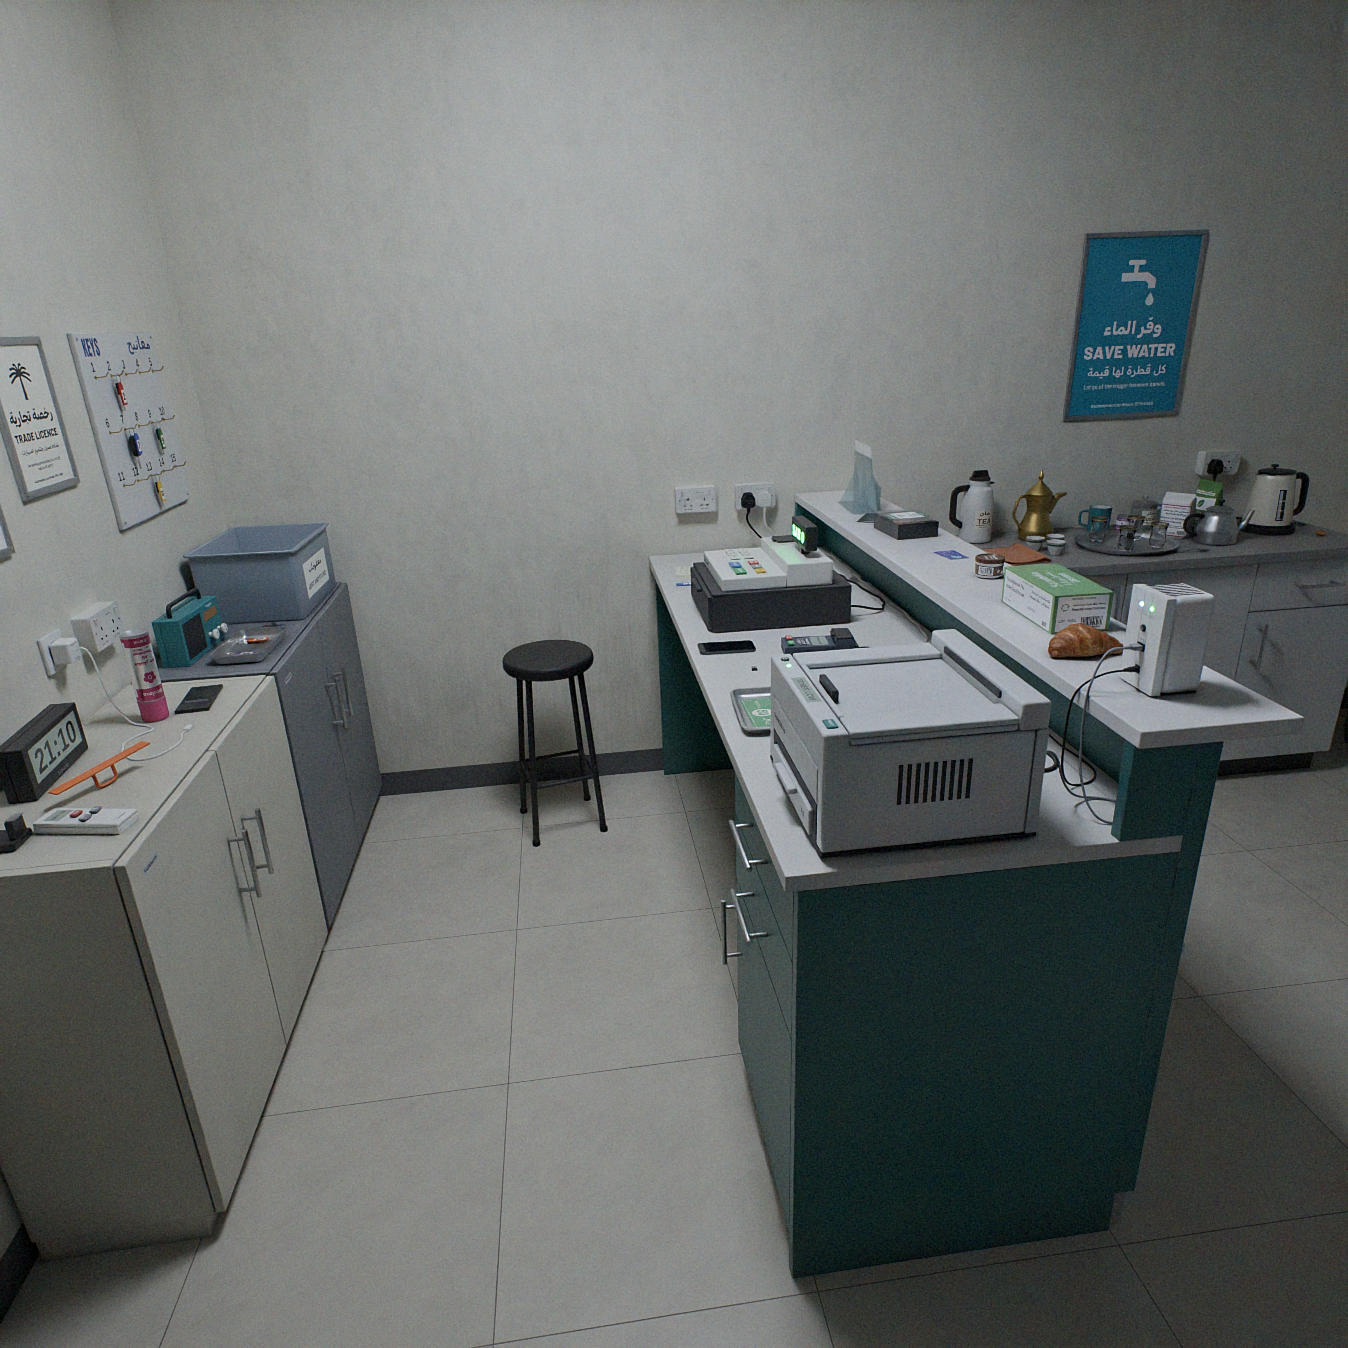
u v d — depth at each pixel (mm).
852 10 2837
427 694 3445
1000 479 3445
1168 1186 1892
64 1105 1695
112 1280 1783
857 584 2884
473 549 3272
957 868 1443
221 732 2050
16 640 1912
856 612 2633
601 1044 2306
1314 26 3033
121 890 1559
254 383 2984
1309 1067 2172
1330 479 3629
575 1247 1807
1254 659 3260
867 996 1512
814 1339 1633
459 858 3132
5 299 1976
